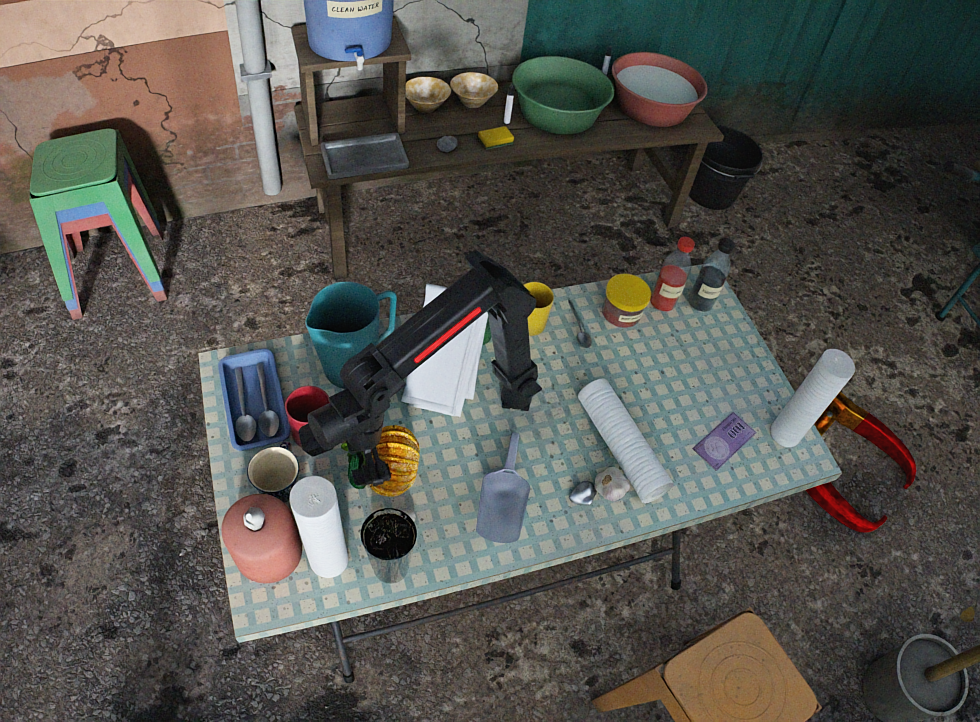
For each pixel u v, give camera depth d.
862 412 2.363
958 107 3.640
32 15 1.889
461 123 2.423
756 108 3.245
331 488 1.064
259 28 2.125
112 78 2.139
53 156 2.074
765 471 1.443
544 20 2.575
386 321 1.570
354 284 1.377
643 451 1.363
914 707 1.693
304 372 1.474
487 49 2.517
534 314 1.521
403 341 1.071
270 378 1.452
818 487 2.247
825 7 2.838
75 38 1.994
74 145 2.109
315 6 1.931
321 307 1.383
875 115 3.499
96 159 2.079
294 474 1.302
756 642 1.524
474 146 2.356
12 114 2.103
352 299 1.410
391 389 1.088
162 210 2.622
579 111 2.318
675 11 2.684
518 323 1.164
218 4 2.075
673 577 2.015
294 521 1.186
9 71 1.990
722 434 1.483
